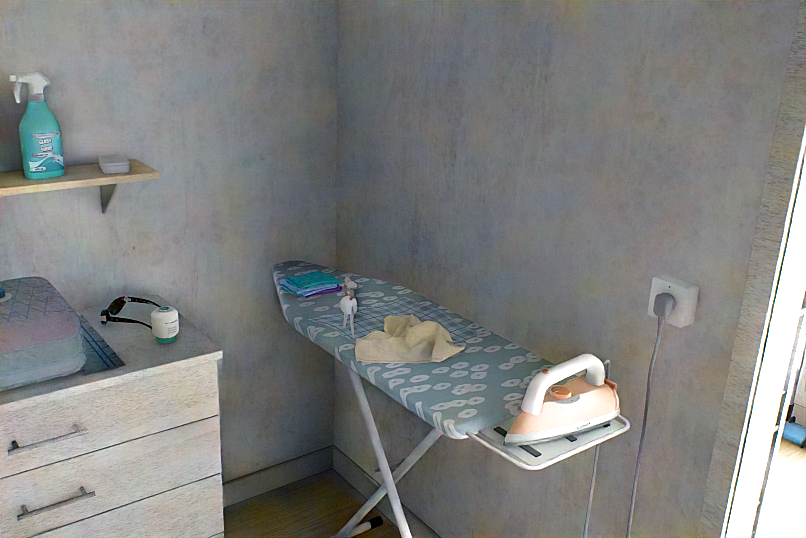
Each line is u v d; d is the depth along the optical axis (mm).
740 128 1448
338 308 2127
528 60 1838
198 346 2015
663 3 1531
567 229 1830
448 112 2098
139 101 2159
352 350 1888
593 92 1703
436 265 2253
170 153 2252
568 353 1894
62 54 2011
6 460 1766
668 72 1548
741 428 1538
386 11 2239
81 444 1861
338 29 2450
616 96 1656
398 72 2243
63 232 2141
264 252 2529
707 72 1482
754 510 1668
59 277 2169
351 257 2618
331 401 2877
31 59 1972
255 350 2618
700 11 1472
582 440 1585
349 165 2532
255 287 2547
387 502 2679
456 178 2117
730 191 1485
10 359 1748
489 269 2073
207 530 2150
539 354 1976
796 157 1362
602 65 1672
